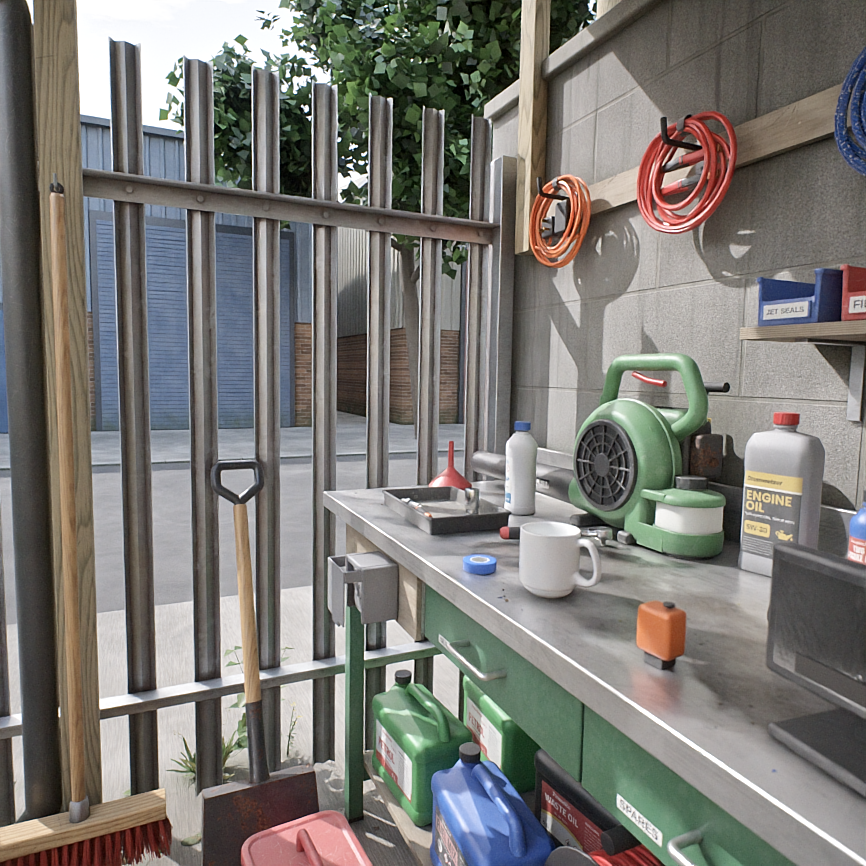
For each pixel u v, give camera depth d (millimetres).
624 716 589
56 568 1290
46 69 1207
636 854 929
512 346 1874
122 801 1347
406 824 1389
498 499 1512
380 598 1201
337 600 1204
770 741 522
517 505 1341
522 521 1290
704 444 1120
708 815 565
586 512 1385
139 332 1472
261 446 1614
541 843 1090
